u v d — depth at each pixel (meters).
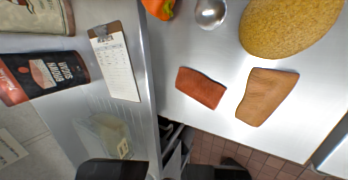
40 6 0.392
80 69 0.571
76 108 0.740
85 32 0.480
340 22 0.173
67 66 0.531
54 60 0.497
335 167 0.251
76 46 0.559
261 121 0.275
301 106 0.236
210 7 0.183
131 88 0.477
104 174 0.074
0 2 0.334
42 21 0.414
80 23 0.472
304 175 1.152
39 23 0.412
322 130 0.236
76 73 0.559
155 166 0.681
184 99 0.374
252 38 0.186
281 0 0.150
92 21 0.433
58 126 0.677
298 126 0.253
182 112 0.402
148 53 0.399
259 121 0.275
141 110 0.516
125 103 0.556
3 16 0.348
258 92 0.252
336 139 0.239
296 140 0.266
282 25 0.155
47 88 0.490
